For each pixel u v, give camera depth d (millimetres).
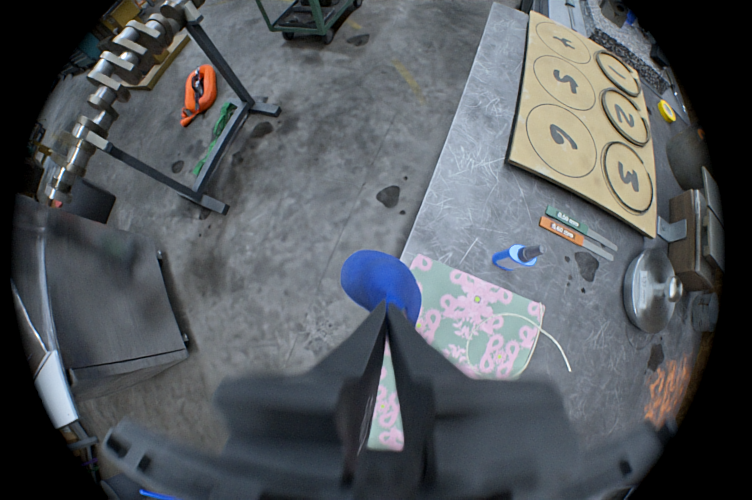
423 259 364
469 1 1533
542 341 333
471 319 345
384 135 1383
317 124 1435
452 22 1496
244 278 1334
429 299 355
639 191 318
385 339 111
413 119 1383
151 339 982
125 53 579
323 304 1275
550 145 346
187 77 1667
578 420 303
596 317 327
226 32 1722
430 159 1336
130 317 916
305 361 1239
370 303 186
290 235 1344
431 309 352
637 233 336
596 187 329
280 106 1487
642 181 320
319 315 1267
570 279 340
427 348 80
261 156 1439
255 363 1259
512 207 368
